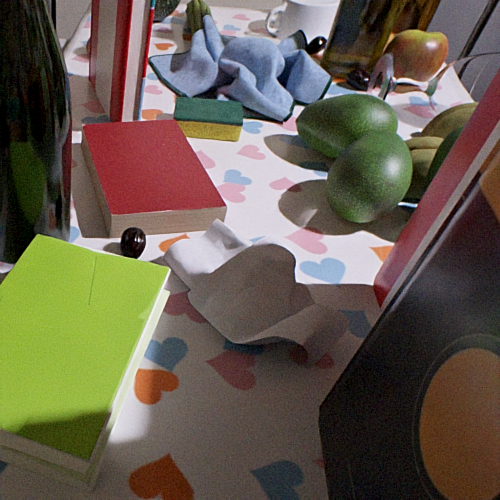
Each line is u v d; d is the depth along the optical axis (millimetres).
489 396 190
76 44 822
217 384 373
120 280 387
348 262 463
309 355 359
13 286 381
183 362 386
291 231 493
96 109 668
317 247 477
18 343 345
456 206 233
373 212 468
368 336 300
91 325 357
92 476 319
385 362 271
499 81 309
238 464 330
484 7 1454
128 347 345
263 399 364
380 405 269
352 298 432
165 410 358
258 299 390
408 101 681
